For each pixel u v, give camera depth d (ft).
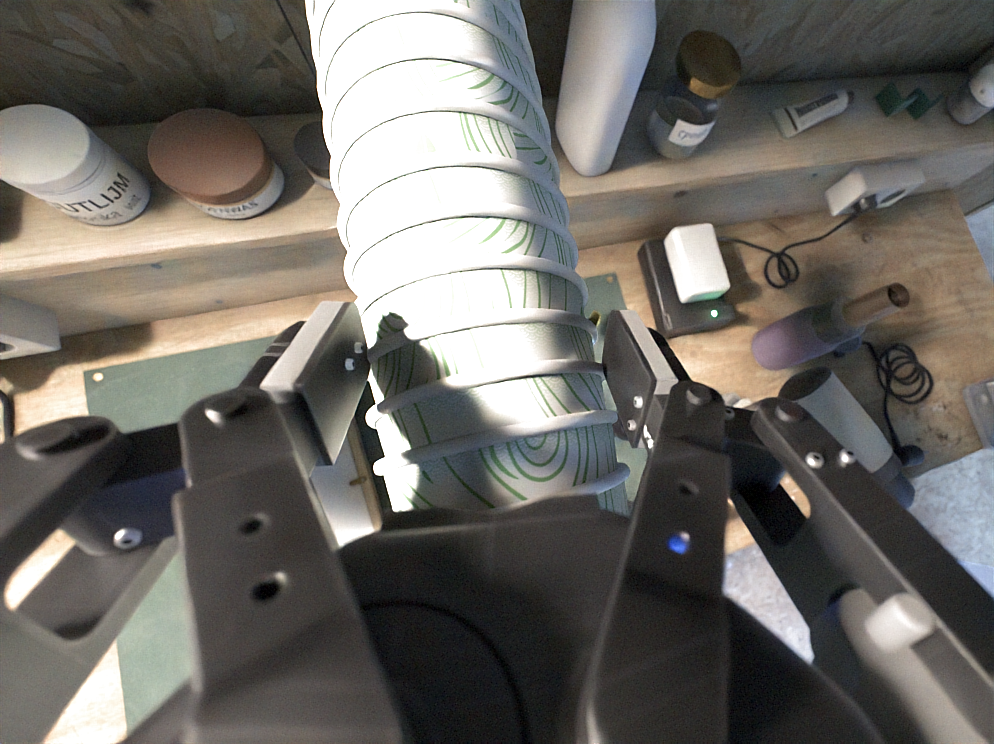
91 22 1.065
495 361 0.335
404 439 0.340
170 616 1.497
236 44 1.204
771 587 5.100
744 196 2.092
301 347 0.262
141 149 1.311
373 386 0.381
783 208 2.377
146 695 1.442
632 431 0.327
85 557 0.200
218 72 1.261
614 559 0.173
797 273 2.391
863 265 2.555
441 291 0.337
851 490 0.220
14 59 1.093
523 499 0.321
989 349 2.645
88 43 1.105
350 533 1.640
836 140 1.981
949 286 2.677
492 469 0.318
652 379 0.287
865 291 2.518
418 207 0.351
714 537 0.165
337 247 1.550
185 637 1.495
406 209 0.352
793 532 0.270
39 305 1.395
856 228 2.602
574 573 0.165
